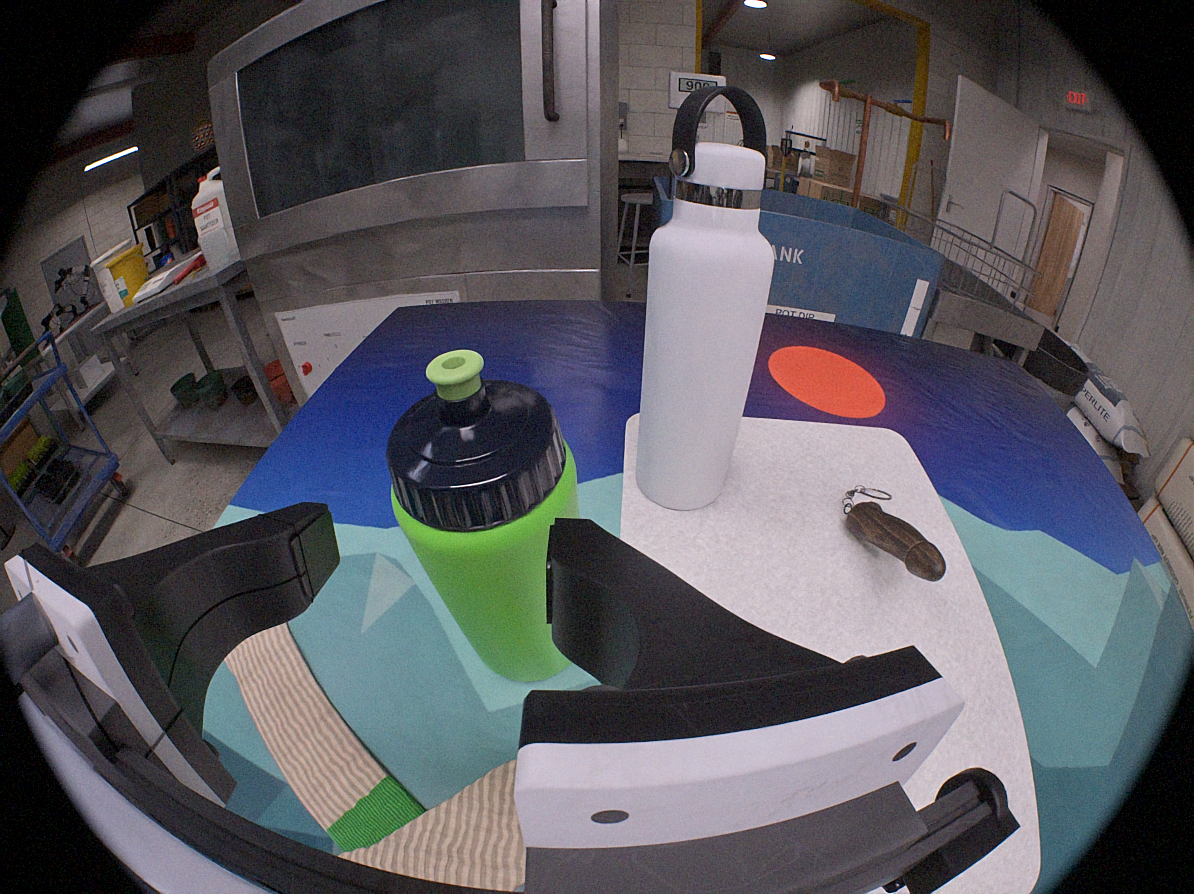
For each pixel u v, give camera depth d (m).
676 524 0.313
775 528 0.307
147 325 3.386
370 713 0.204
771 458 0.365
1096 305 1.343
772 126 7.338
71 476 0.930
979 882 0.080
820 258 0.715
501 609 0.159
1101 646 0.167
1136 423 0.852
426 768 0.183
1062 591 0.224
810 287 0.761
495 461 0.128
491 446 0.129
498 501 0.127
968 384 0.493
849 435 0.390
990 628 0.217
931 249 0.689
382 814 0.154
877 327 0.792
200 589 0.056
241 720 0.178
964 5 1.058
